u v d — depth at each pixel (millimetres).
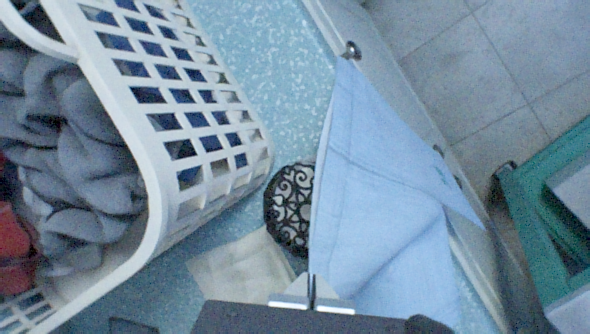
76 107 364
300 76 450
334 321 195
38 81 373
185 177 475
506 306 659
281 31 449
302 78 449
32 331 344
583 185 869
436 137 1009
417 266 410
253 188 471
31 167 440
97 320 643
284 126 467
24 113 404
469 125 1229
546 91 1140
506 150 1203
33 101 377
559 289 445
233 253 511
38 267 551
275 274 497
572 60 1105
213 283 539
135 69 440
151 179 268
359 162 379
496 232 1082
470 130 1230
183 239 550
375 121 445
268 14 451
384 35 1274
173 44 394
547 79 1134
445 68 1226
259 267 507
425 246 418
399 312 410
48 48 252
